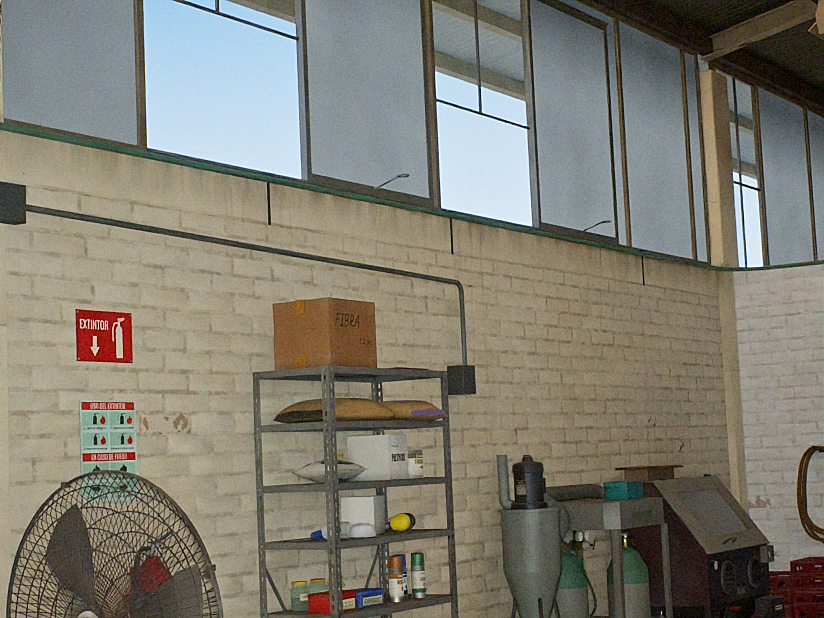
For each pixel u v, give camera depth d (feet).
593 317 30.938
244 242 22.025
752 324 36.448
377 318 24.606
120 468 19.539
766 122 40.805
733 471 35.966
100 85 20.223
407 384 25.145
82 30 20.044
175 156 21.051
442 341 26.156
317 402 21.570
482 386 27.103
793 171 42.201
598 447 30.563
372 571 23.754
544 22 30.560
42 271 18.773
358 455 22.684
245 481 21.556
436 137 26.889
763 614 30.686
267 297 22.374
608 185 32.269
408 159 25.989
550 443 28.982
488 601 26.590
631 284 32.514
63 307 19.025
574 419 29.850
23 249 18.576
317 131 23.915
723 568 29.576
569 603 27.250
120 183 20.024
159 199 20.612
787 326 35.983
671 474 31.325
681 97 36.230
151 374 20.193
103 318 19.538
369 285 24.511
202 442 20.889
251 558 21.505
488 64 36.303
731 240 36.940
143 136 20.712
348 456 22.776
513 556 26.131
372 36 25.433
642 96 34.401
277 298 22.565
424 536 22.632
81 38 20.015
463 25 33.709
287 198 22.933
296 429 21.302
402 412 22.565
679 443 33.771
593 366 30.737
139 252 20.245
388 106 25.634
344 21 24.803
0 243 18.049
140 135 20.668
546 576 26.010
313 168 23.738
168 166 20.822
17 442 18.202
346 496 23.487
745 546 30.583
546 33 30.587
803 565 34.057
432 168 26.532
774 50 39.743
